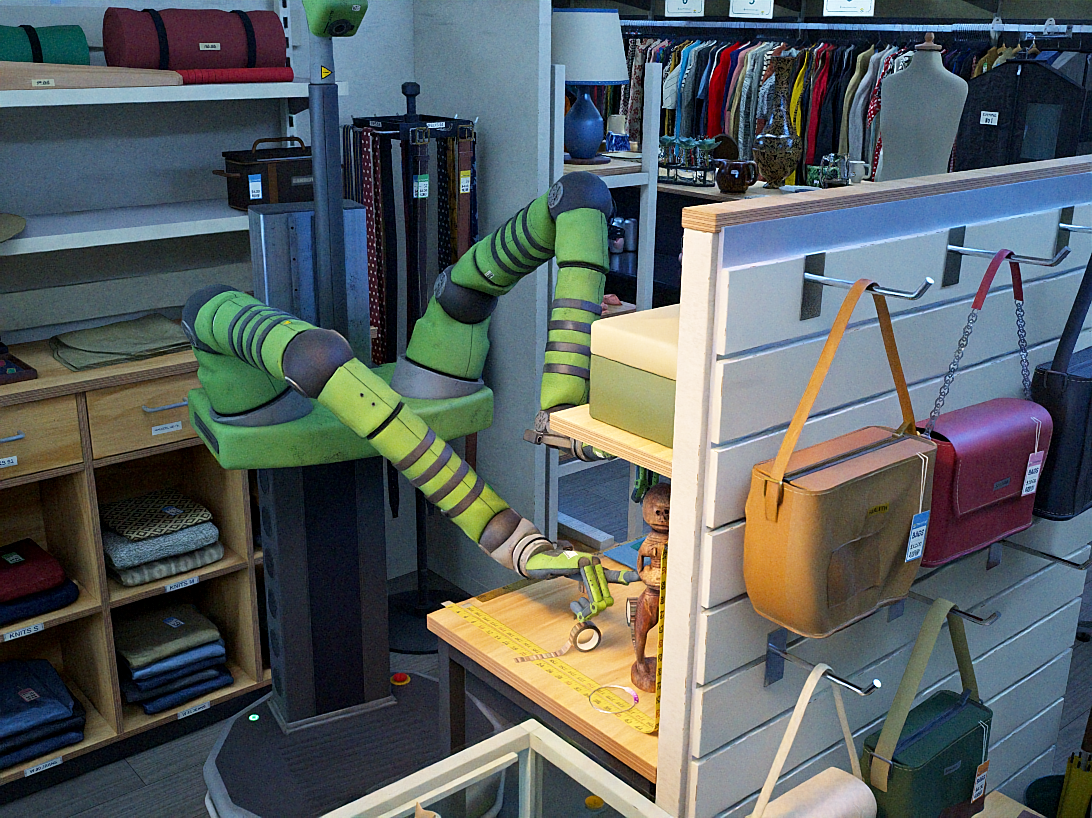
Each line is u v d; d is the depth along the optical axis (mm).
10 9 2628
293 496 2374
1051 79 5122
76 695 2957
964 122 5482
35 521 2919
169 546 2776
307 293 2271
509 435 3357
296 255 2233
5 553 2741
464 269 2136
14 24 2641
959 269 1487
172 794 2730
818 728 1555
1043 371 1597
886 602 1360
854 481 1247
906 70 4633
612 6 8190
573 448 1756
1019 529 1557
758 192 5243
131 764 2836
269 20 2832
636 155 5816
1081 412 1570
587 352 1827
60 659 3055
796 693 1497
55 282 2860
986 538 1509
